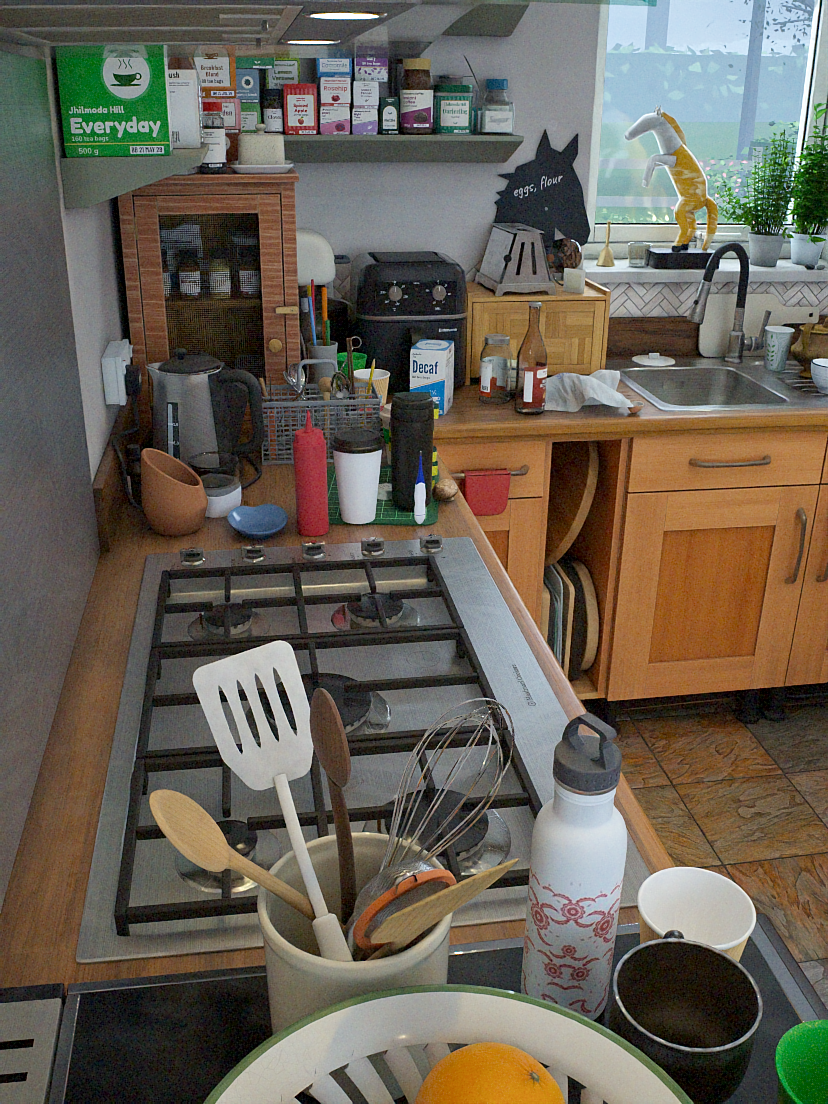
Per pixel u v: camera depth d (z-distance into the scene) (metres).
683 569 2.563
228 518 1.725
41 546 1.191
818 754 2.726
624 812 1.055
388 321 2.447
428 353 2.312
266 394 2.108
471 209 2.709
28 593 1.109
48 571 1.223
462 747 1.191
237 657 0.759
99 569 1.586
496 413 2.384
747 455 2.454
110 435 1.847
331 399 2.141
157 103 1.450
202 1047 0.761
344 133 2.408
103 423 1.779
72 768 1.115
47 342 1.288
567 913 0.729
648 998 0.719
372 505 1.749
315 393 2.226
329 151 2.487
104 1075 0.736
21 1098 0.712
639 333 2.900
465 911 0.918
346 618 1.475
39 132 1.290
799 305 2.953
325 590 1.567
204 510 1.717
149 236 2.025
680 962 0.707
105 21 0.878
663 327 2.903
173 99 1.683
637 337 2.904
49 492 1.255
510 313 2.562
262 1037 0.771
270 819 1.004
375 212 2.675
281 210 2.051
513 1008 0.645
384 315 2.441
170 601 1.528
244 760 0.756
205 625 1.452
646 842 1.012
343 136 2.402
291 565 1.548
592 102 2.645
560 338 2.608
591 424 2.340
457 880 0.926
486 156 2.584
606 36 2.779
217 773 1.141
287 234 2.064
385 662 1.369
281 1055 0.612
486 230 2.738
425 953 0.675
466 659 1.378
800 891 2.246
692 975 0.709
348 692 1.240
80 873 0.963
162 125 1.463
